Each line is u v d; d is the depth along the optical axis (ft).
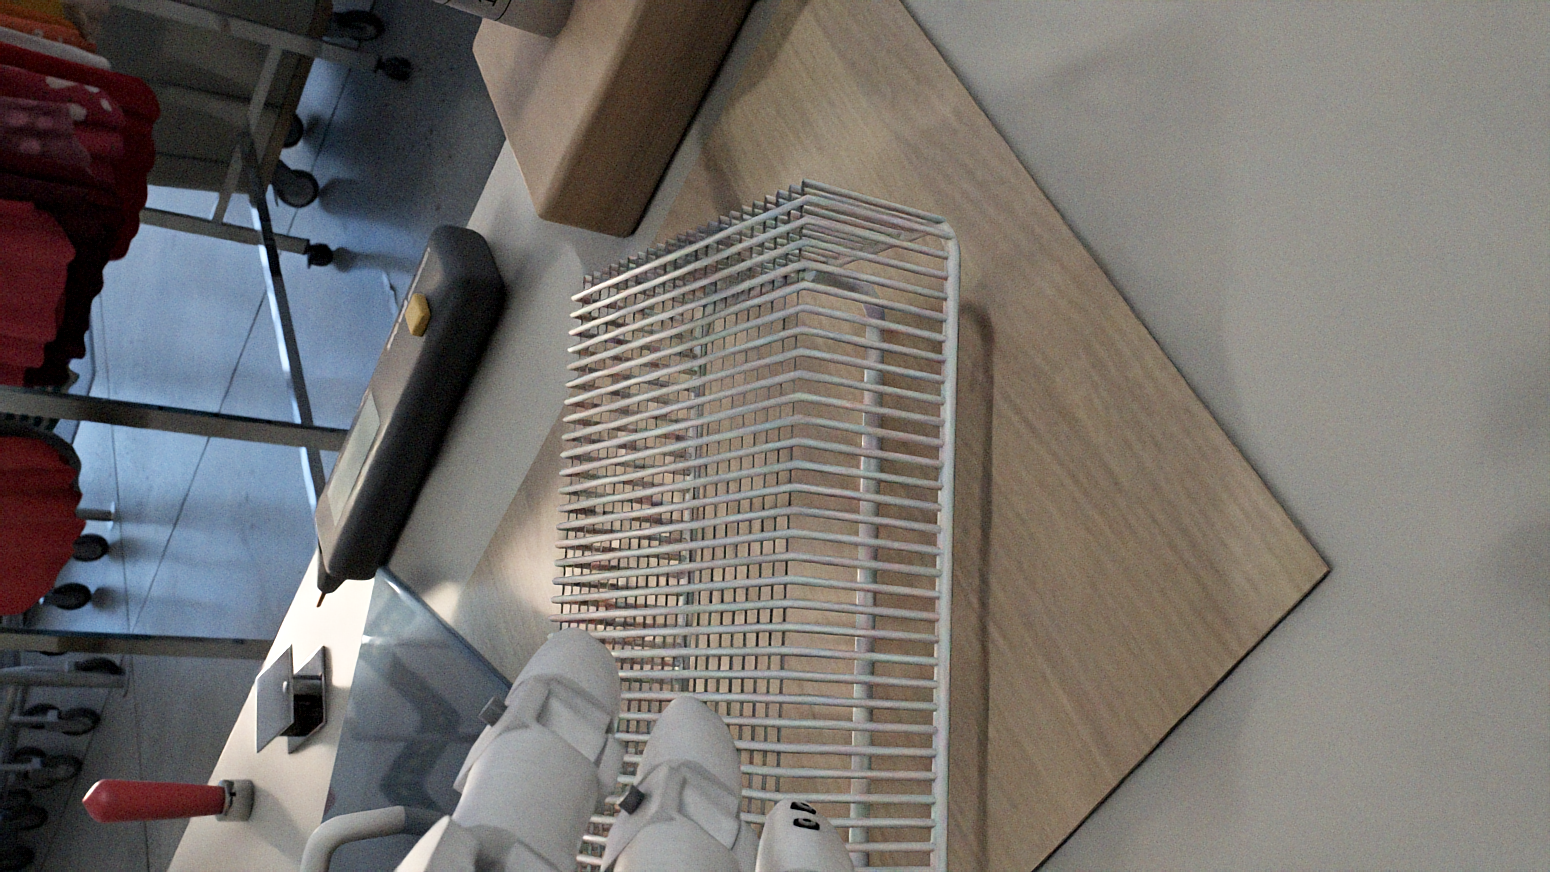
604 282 1.106
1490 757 0.714
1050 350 0.974
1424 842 0.735
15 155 7.218
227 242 14.594
